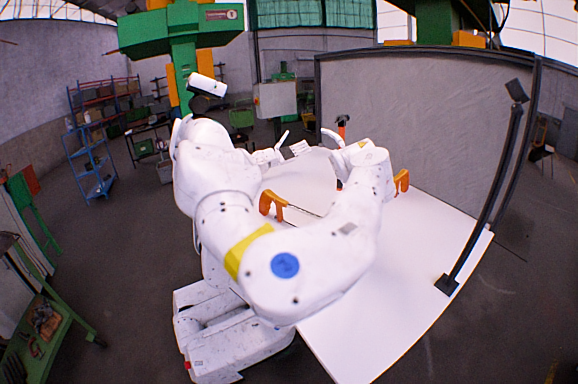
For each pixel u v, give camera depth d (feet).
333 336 1.312
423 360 2.776
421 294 1.520
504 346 2.359
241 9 8.300
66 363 1.884
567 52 8.273
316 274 0.629
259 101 7.124
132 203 8.357
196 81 1.403
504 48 9.928
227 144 1.345
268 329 2.640
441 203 2.684
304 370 2.964
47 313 1.741
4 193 2.280
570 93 10.480
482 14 3.982
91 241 5.860
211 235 0.790
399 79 2.725
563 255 3.553
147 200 8.540
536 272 3.557
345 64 3.534
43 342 1.308
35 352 1.007
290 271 0.627
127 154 16.868
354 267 0.655
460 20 4.368
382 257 1.952
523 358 1.890
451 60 1.921
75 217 7.328
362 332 1.314
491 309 3.237
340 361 1.138
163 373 2.630
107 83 28.021
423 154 2.823
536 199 6.716
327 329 1.366
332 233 0.764
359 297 1.589
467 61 1.748
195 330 2.617
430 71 2.245
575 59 7.543
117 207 8.083
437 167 2.668
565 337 1.542
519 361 1.890
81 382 1.711
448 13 3.974
